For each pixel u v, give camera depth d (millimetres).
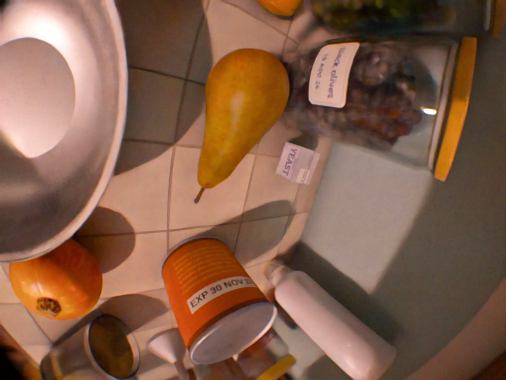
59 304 83
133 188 159
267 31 180
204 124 182
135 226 171
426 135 211
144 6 105
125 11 98
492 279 131
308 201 348
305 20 200
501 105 131
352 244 294
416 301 204
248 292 166
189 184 195
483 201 153
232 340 157
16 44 52
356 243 289
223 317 134
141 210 171
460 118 78
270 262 344
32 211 82
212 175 165
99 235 148
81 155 110
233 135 143
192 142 181
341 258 308
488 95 142
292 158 244
